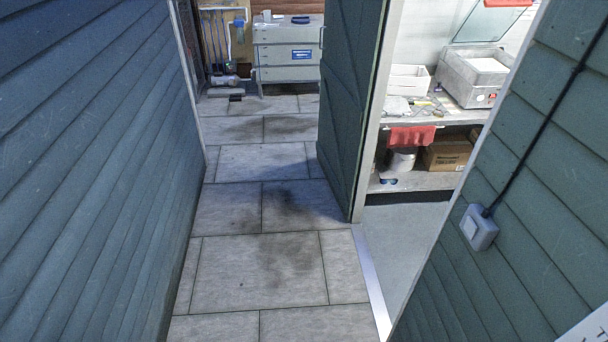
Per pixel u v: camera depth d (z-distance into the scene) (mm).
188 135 2495
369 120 1888
